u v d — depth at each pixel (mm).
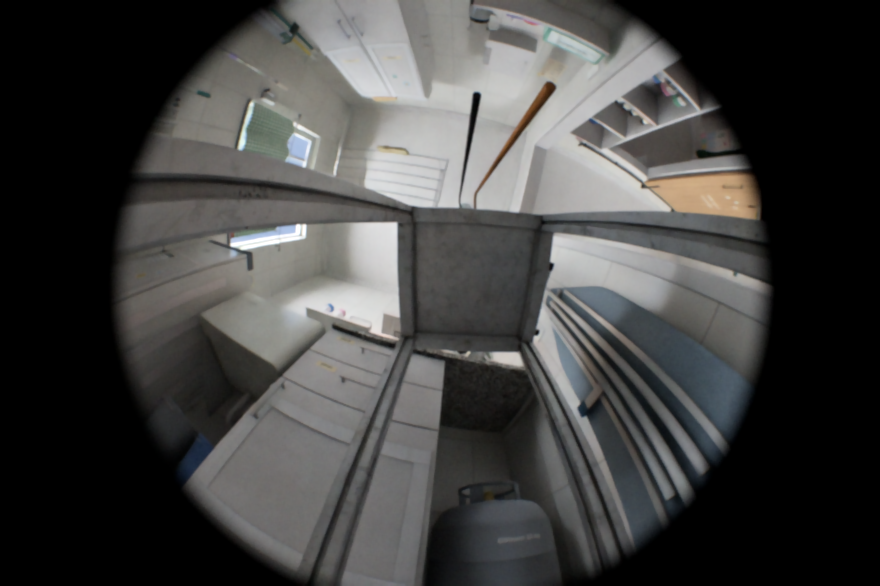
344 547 83
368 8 308
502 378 789
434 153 2000
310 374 510
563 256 863
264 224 76
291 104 1004
